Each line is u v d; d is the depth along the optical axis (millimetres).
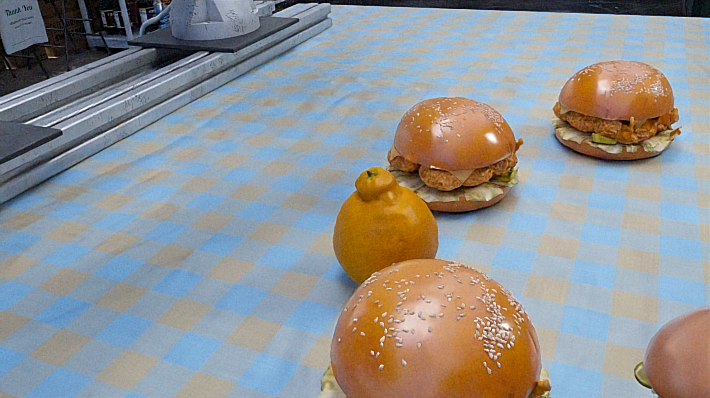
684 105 671
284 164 592
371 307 283
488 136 473
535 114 671
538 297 395
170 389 341
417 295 284
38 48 4044
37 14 3409
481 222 479
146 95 693
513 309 285
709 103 672
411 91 760
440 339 263
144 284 430
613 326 367
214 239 478
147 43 860
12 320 403
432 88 765
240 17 861
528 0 4938
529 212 489
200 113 731
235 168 590
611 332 363
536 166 560
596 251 436
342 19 1134
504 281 411
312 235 476
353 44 972
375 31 1040
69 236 494
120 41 4096
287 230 484
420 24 1067
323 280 423
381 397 260
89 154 631
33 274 449
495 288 292
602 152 554
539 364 278
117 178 585
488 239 457
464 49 913
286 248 461
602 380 330
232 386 341
